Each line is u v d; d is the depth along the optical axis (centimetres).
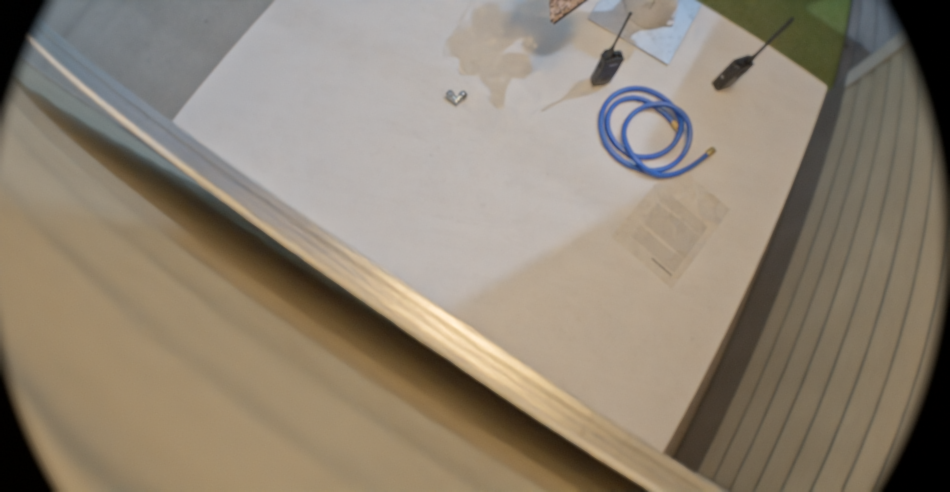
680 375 104.5
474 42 123.3
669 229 112.2
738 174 115.7
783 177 115.7
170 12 212.3
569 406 40.3
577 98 119.8
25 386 12.0
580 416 40.8
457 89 120.1
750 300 179.5
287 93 119.6
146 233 41.4
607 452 39.5
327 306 72.8
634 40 123.2
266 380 27.0
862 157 148.8
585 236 111.6
